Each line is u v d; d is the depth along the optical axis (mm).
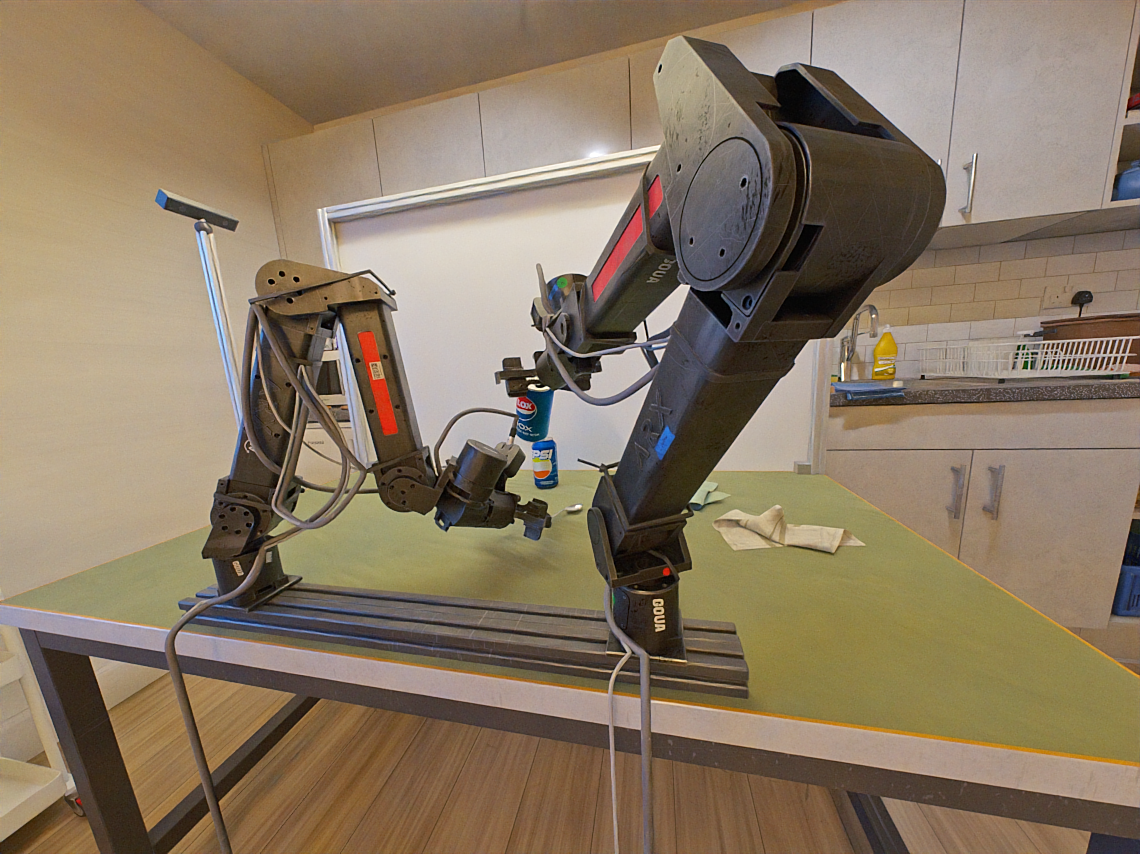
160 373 1344
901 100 1178
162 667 474
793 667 338
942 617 390
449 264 1017
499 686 347
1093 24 1053
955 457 1096
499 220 966
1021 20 1084
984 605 404
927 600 418
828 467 1177
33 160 1070
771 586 461
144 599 510
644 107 1338
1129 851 277
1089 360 1261
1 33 1017
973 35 1113
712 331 175
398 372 438
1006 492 1084
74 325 1144
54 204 1107
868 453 1145
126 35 1265
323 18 1396
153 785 950
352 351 418
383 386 432
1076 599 1094
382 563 574
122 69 1255
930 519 1141
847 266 142
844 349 1530
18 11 1045
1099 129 1090
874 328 1337
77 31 1155
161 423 1345
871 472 1153
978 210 1185
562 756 969
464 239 995
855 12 1163
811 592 444
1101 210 1134
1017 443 1056
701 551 556
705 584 473
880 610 406
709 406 198
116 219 1237
